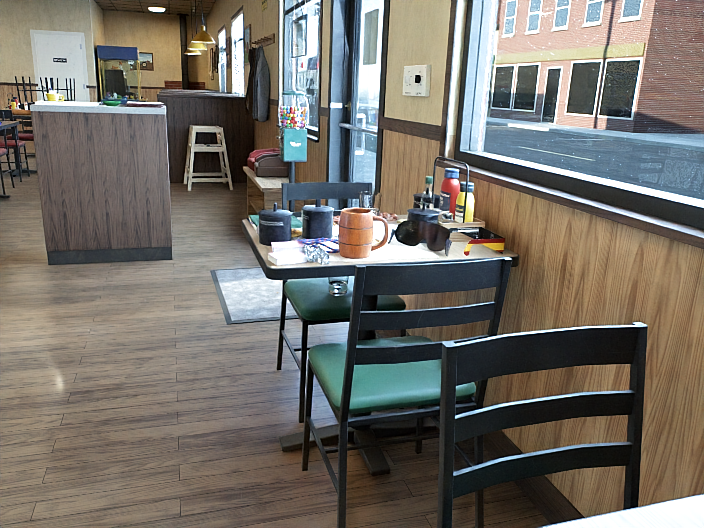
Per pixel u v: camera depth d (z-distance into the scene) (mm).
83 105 3712
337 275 1573
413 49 2529
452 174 1962
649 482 1350
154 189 3955
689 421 1235
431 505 1775
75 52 12133
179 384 2430
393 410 2295
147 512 1701
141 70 15057
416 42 2496
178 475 1866
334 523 1686
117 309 3200
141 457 1949
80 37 12086
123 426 2119
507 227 1878
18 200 5916
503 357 955
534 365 980
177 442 2038
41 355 2636
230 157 7393
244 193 6781
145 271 3859
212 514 1703
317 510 1736
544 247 1694
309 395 1829
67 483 1810
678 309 1249
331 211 1799
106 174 3843
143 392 2356
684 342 1238
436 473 1926
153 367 2566
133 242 4013
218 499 1766
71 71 12209
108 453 1963
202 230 4995
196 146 6807
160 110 3827
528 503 1801
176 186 7065
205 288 3582
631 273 1374
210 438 2068
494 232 1956
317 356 1721
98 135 3764
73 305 3232
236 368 2586
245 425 2155
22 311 3122
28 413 2178
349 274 1582
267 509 1732
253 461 1951
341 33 3736
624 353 1018
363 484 1858
